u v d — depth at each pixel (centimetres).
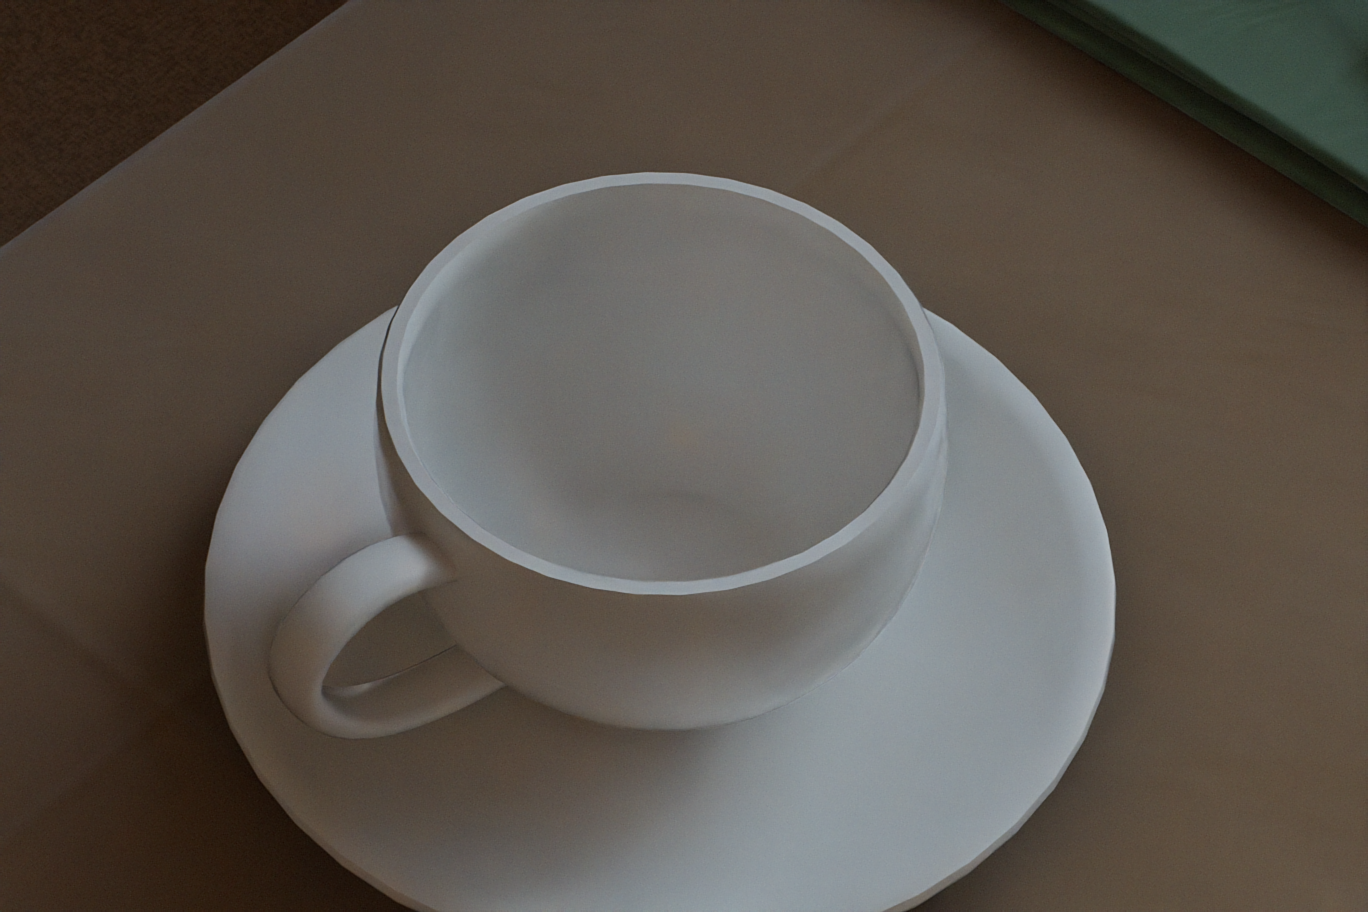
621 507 65.2
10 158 110.4
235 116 72.3
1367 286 72.2
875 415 64.0
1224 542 68.2
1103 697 66.0
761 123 73.3
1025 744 62.9
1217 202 73.1
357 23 74.0
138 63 113.0
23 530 66.1
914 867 61.2
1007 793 62.2
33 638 64.7
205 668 64.7
